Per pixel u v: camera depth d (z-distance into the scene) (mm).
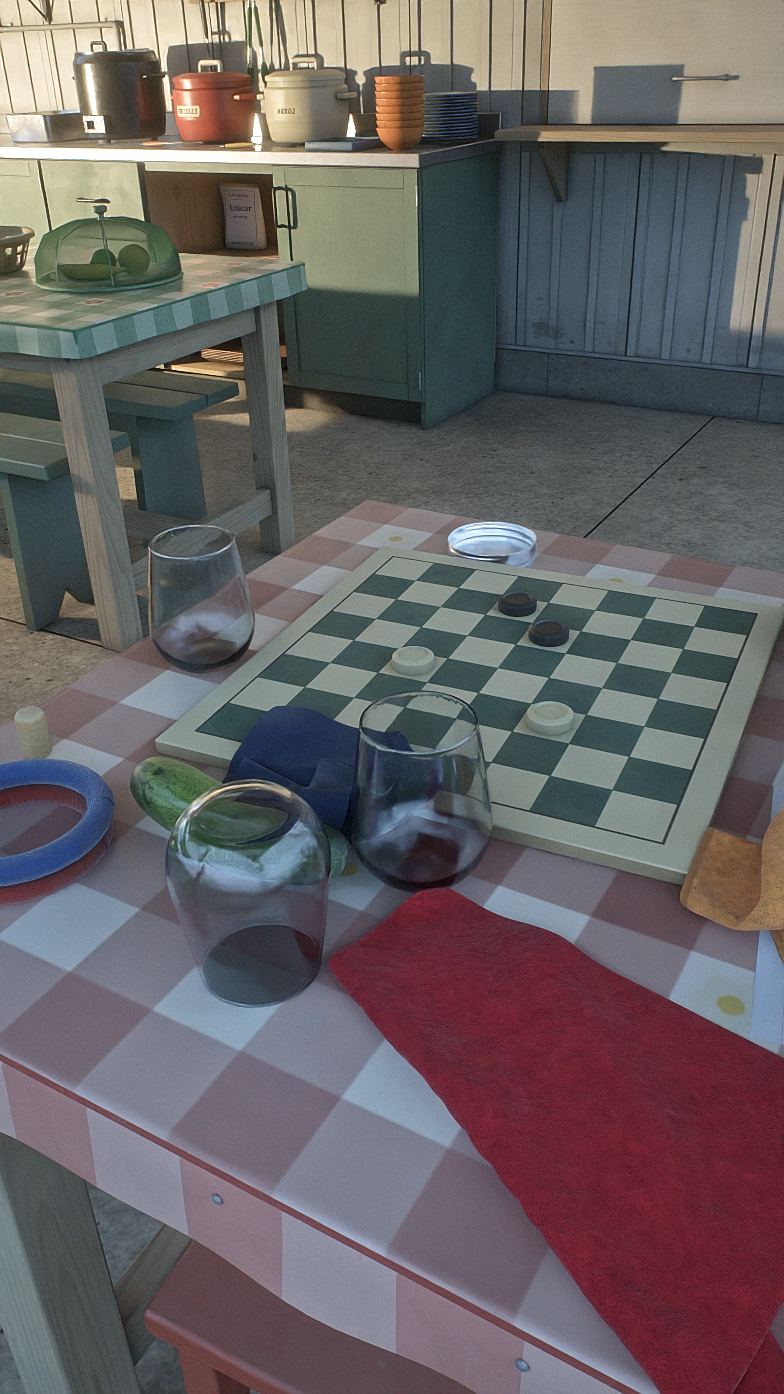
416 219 3626
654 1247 477
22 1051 589
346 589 1048
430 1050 565
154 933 665
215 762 812
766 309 3793
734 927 642
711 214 3743
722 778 764
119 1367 1006
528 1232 491
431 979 619
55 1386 952
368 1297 502
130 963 643
